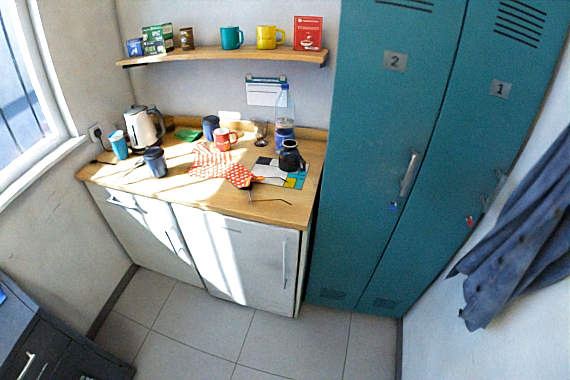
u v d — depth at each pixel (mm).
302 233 1008
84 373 734
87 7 834
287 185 999
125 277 1542
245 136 1304
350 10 500
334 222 971
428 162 705
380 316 1467
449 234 860
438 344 867
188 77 1220
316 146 1235
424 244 926
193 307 1495
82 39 885
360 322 1443
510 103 510
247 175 1039
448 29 459
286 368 1238
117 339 1268
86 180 1051
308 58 835
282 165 1051
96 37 960
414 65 544
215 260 1192
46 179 896
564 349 295
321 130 1239
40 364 544
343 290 1283
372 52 554
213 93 1255
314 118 1220
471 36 449
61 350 647
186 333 1360
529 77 447
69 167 1021
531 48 401
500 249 451
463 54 484
